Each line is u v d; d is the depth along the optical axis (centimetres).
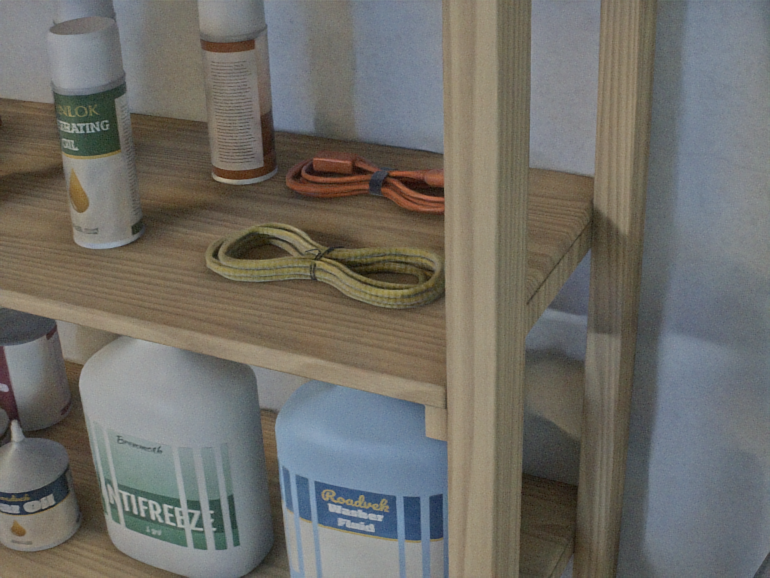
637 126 112.0
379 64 127.7
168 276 105.1
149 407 118.0
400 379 90.3
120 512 127.8
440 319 97.7
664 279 126.0
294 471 115.1
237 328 97.1
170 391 117.6
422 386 89.6
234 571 127.2
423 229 112.2
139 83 141.7
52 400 152.8
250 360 95.4
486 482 91.4
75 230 110.8
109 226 109.4
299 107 134.2
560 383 137.5
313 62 130.8
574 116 121.5
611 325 122.3
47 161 129.8
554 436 141.3
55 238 112.6
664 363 130.7
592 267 120.1
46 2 141.6
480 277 83.1
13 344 146.5
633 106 110.4
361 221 113.9
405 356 92.9
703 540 139.6
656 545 142.7
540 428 141.6
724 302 124.4
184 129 136.7
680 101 116.1
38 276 105.8
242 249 108.3
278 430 114.9
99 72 102.6
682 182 120.1
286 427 114.0
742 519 136.0
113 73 103.8
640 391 133.7
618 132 112.2
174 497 122.7
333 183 121.9
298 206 117.2
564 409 138.9
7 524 130.7
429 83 126.4
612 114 111.6
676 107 116.6
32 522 130.4
